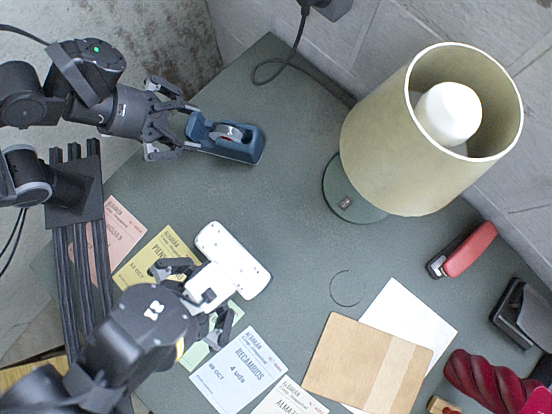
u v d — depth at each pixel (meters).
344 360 0.517
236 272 0.455
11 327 1.127
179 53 0.826
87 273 0.538
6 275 0.886
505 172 0.448
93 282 0.543
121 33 0.628
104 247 0.539
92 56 0.310
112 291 0.536
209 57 0.945
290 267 0.548
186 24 0.760
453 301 0.536
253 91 0.602
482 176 0.499
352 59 0.533
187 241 0.556
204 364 0.520
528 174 0.411
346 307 0.537
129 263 0.549
